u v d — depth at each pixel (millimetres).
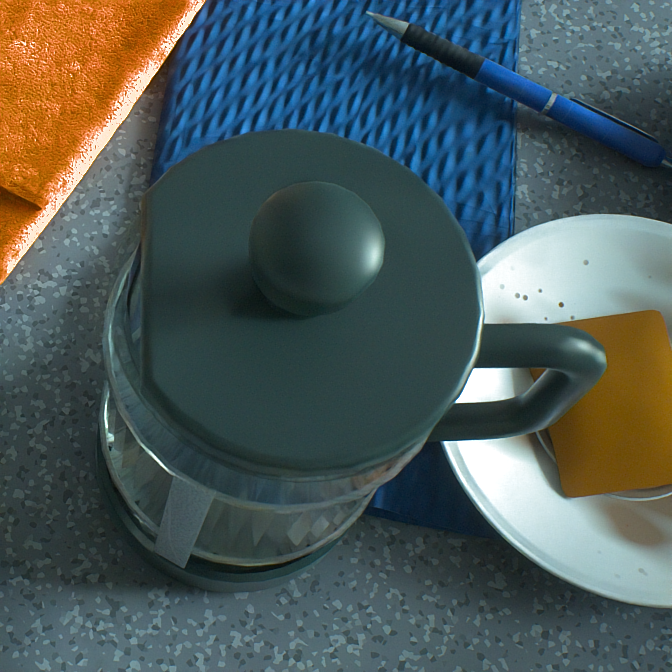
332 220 294
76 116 530
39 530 471
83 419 488
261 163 338
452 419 423
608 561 451
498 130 535
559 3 562
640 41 554
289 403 312
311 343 318
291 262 291
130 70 537
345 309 322
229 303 322
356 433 309
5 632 457
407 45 550
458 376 315
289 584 464
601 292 497
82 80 537
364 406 312
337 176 336
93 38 545
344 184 335
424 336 319
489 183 525
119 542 470
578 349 355
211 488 346
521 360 355
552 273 496
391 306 322
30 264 513
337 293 291
